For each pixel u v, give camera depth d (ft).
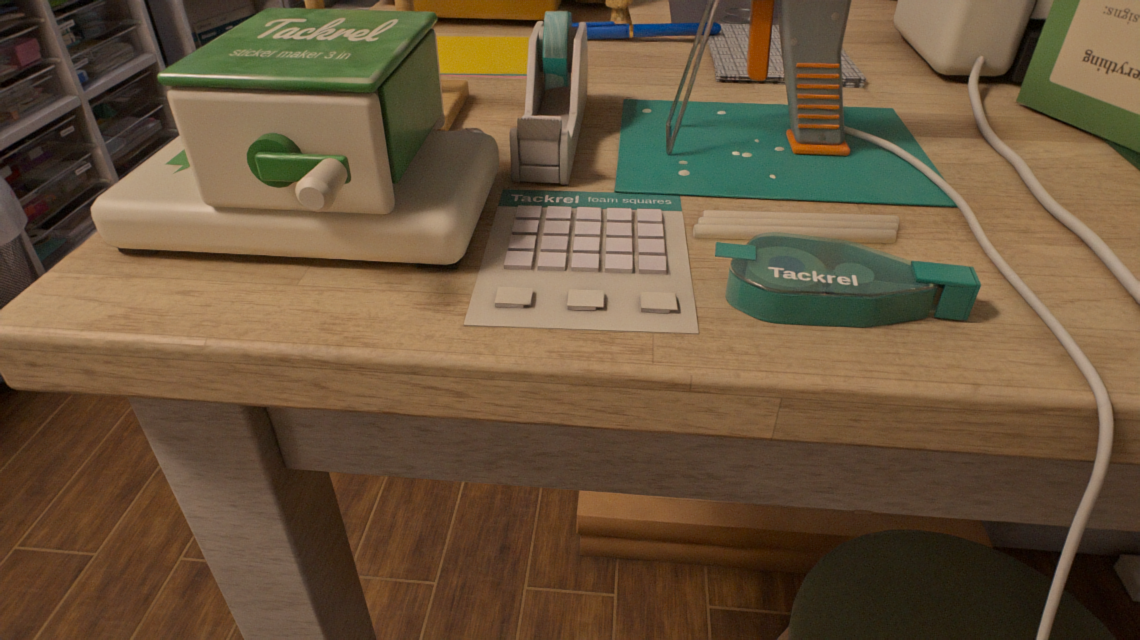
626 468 1.280
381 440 1.298
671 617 3.920
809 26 1.350
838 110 1.437
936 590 2.348
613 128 1.615
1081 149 1.524
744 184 1.378
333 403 1.045
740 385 0.954
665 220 1.276
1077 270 1.151
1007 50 1.772
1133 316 1.053
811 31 1.355
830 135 1.467
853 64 1.909
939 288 1.030
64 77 6.027
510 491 4.610
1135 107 1.472
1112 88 1.506
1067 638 2.213
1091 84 1.544
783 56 1.422
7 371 1.069
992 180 1.407
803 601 2.308
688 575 4.126
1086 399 0.920
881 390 0.939
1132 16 1.443
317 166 0.959
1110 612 3.943
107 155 6.481
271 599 1.548
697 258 1.180
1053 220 1.281
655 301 1.064
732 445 1.223
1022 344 1.001
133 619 3.911
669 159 1.469
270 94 0.989
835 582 2.364
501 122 1.644
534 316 1.049
